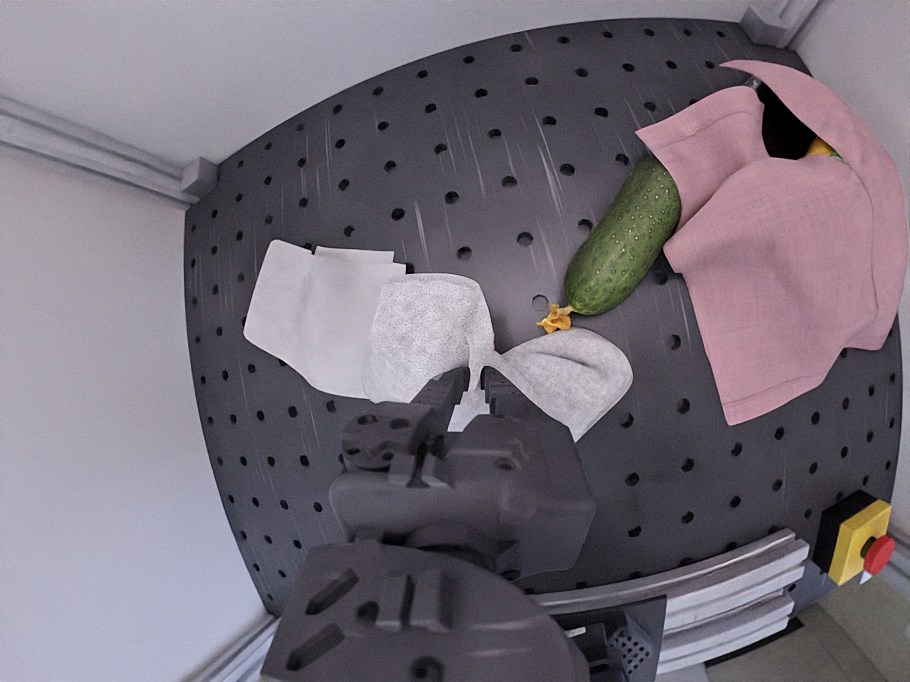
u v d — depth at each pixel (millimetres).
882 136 105
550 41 241
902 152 88
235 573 312
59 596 98
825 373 167
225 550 313
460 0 203
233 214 329
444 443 90
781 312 171
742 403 203
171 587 220
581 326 240
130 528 206
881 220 100
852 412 167
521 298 251
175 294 337
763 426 199
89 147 183
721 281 198
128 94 170
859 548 114
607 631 177
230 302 326
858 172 97
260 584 328
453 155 264
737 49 188
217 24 156
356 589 55
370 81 286
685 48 206
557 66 240
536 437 89
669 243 186
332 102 297
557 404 218
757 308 186
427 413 95
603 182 234
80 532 151
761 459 198
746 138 146
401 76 278
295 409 315
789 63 168
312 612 54
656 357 226
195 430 332
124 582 171
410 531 71
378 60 263
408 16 214
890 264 106
